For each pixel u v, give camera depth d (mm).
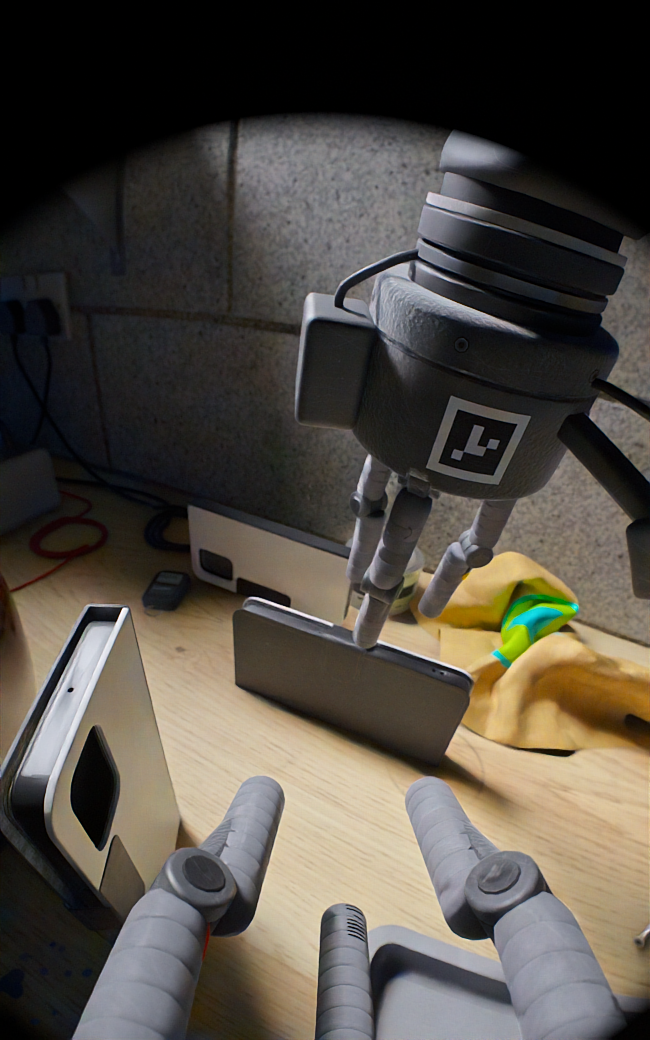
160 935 60
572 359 110
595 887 253
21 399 651
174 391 528
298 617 304
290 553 388
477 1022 193
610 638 454
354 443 468
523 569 390
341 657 286
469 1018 194
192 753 305
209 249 411
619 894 250
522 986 54
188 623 409
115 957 56
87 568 460
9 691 181
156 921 63
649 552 115
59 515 542
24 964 194
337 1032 85
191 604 430
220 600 440
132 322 497
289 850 260
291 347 438
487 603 402
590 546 420
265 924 227
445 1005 199
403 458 144
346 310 132
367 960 109
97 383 574
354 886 247
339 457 484
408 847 268
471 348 112
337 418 148
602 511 398
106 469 659
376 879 251
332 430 471
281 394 472
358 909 125
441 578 229
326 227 360
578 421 125
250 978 206
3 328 540
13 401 661
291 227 371
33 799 106
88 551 477
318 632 295
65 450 671
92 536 510
